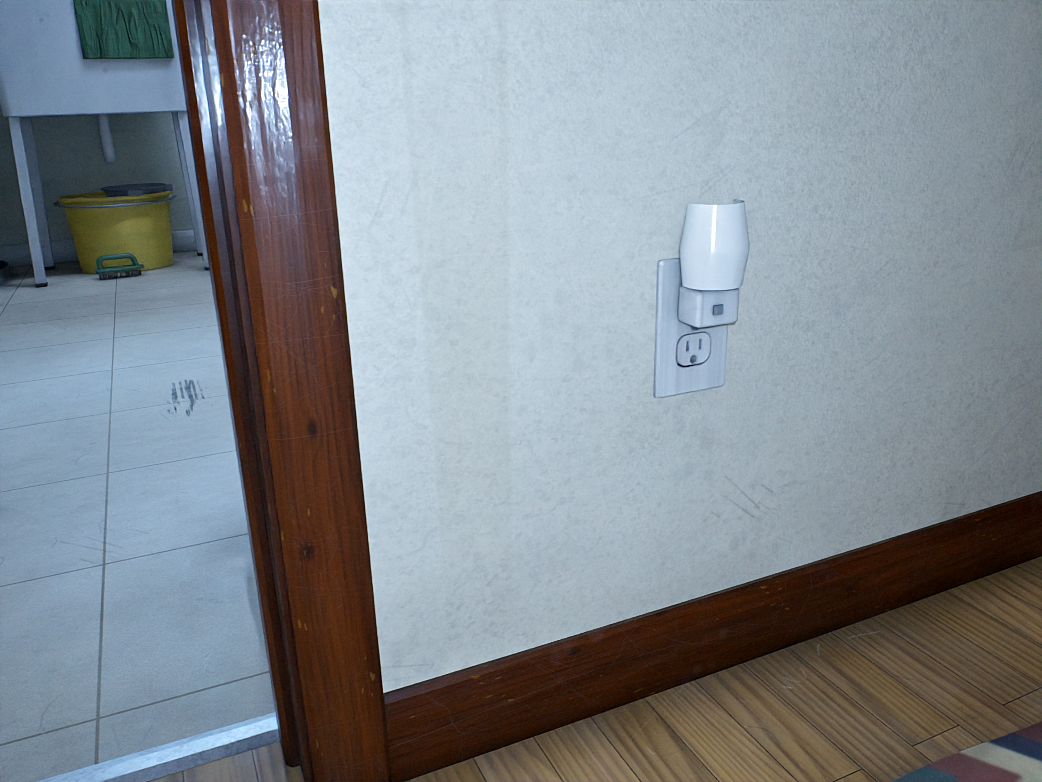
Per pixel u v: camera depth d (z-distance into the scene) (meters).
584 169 0.602
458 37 0.538
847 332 0.760
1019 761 0.668
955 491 0.896
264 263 0.518
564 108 0.583
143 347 1.985
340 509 0.583
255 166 0.499
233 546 1.059
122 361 1.876
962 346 0.832
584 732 0.729
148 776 0.690
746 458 0.752
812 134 0.679
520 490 0.660
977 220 0.789
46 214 3.151
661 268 0.649
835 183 0.703
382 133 0.536
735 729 0.727
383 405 0.590
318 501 0.576
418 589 0.647
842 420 0.790
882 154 0.716
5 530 1.115
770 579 0.805
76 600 0.949
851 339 0.764
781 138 0.667
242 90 0.485
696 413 0.712
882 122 0.706
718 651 0.793
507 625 0.693
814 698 0.762
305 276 0.527
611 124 0.601
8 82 2.529
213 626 0.894
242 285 0.527
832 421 0.785
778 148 0.668
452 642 0.675
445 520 0.639
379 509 0.613
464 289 0.591
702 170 0.645
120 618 0.913
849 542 0.846
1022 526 0.948
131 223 2.902
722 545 0.771
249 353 0.541
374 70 0.522
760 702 0.759
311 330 0.538
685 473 0.727
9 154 3.046
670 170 0.633
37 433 1.459
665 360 0.675
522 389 0.634
